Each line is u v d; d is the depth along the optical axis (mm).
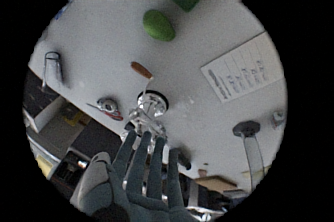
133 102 487
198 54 300
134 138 153
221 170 698
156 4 249
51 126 2126
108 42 341
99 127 2068
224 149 541
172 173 124
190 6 233
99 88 485
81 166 1641
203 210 2747
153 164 137
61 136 2245
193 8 236
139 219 54
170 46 306
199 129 491
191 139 552
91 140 1874
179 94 400
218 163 645
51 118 2088
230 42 260
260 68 269
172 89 394
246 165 595
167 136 389
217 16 233
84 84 494
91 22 310
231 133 458
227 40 259
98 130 2030
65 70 468
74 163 1602
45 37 367
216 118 427
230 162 609
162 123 529
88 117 2441
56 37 368
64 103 2261
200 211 3038
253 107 354
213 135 493
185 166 640
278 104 317
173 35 260
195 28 262
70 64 438
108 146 2005
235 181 779
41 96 1617
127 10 271
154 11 224
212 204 3377
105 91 487
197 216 3008
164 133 392
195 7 234
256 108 353
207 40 272
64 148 2178
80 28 329
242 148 503
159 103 422
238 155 547
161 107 433
